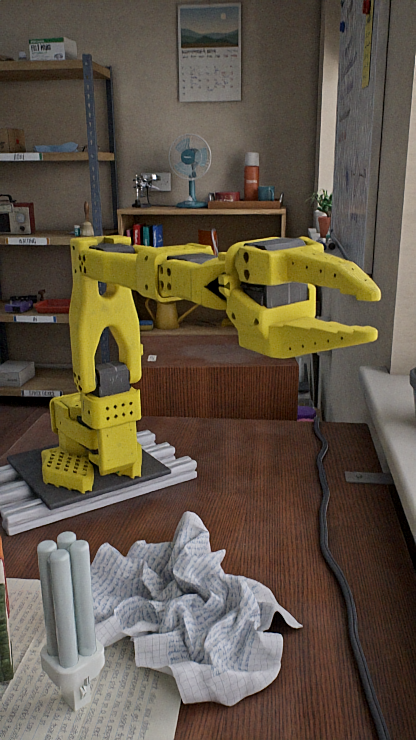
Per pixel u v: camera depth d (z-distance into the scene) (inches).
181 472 28.47
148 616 19.52
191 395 38.96
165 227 132.92
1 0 124.14
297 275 14.03
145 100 126.75
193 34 121.79
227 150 127.91
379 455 38.20
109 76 123.66
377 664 18.04
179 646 18.16
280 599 20.76
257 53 122.11
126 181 131.82
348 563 22.60
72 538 15.79
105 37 124.11
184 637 18.39
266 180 128.83
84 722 16.25
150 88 125.99
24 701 16.91
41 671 17.90
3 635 16.75
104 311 23.29
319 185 112.32
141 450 28.25
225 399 39.07
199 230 129.59
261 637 17.88
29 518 24.88
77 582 15.58
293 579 21.76
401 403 30.90
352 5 55.90
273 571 22.19
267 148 127.00
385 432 27.71
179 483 28.40
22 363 137.44
